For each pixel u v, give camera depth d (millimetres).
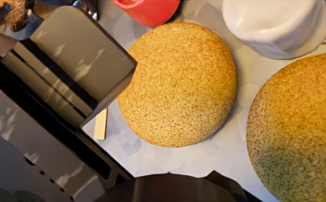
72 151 91
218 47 299
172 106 288
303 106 229
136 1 347
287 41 261
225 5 265
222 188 89
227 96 295
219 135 331
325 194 222
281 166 237
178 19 375
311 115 225
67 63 103
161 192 80
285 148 234
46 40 102
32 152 90
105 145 406
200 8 362
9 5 405
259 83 317
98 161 101
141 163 375
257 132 256
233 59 334
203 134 303
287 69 257
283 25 240
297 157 227
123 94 322
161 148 364
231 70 299
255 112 262
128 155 385
